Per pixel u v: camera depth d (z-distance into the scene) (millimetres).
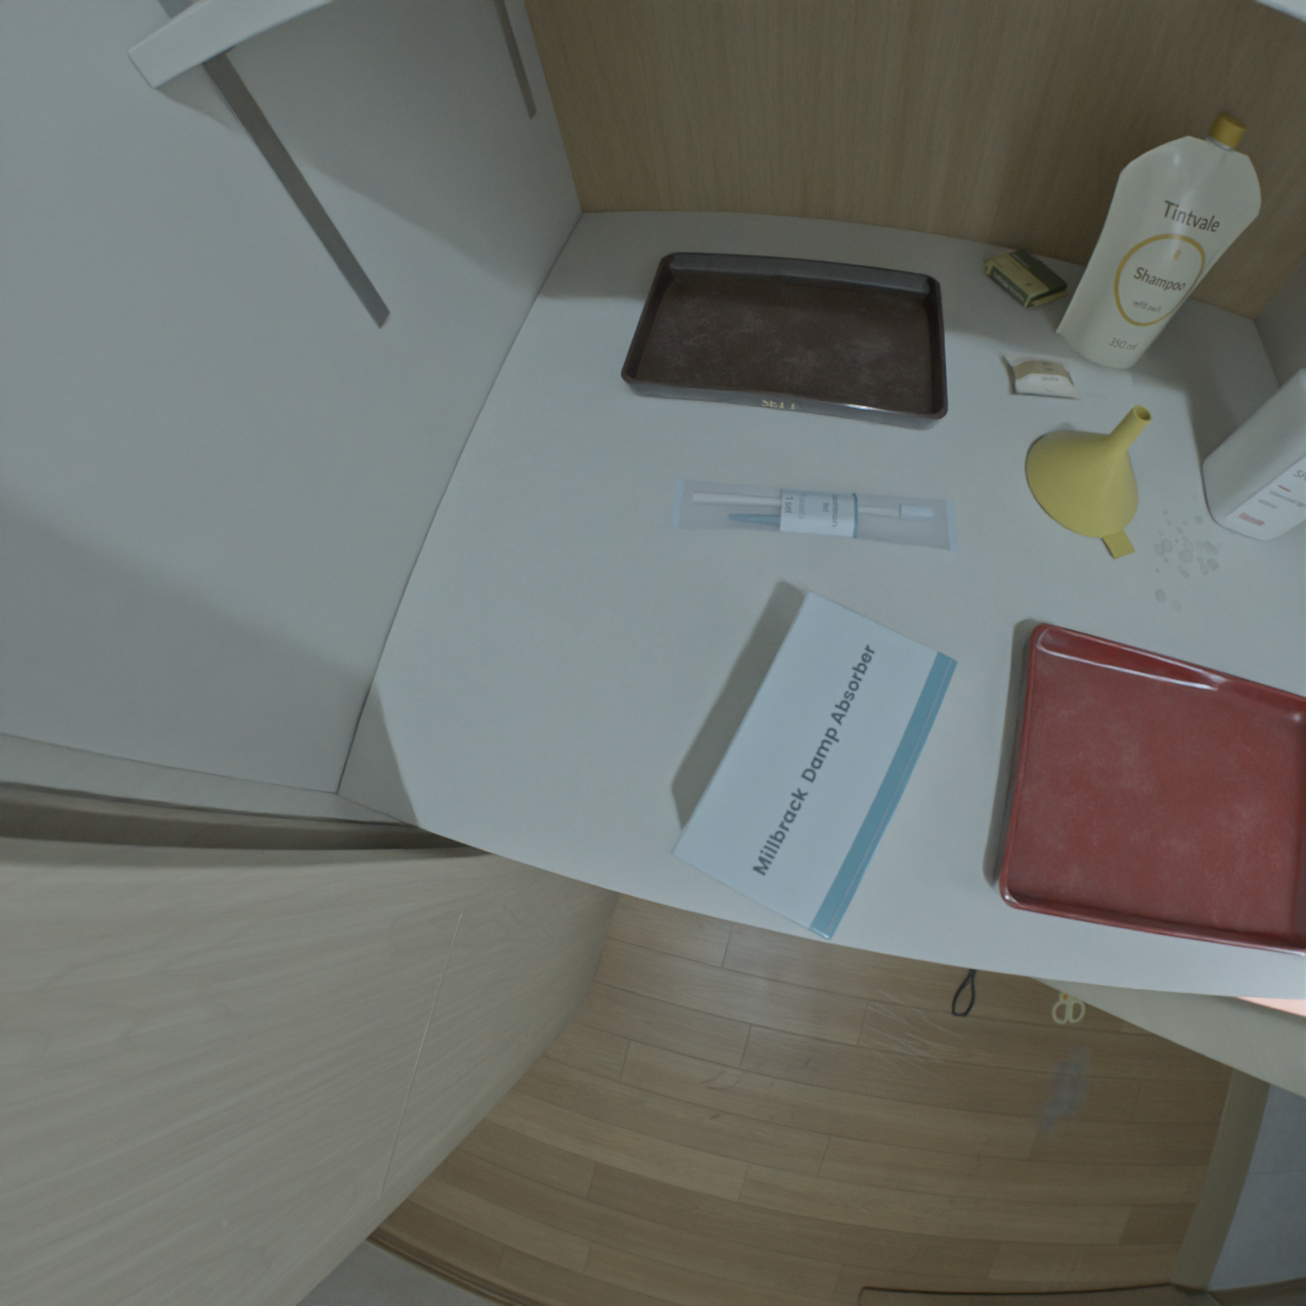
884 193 444
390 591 410
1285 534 322
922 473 387
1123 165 325
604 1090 1015
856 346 426
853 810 248
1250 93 216
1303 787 262
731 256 457
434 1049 413
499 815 360
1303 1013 240
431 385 398
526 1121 1012
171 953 166
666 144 453
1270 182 266
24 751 166
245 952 204
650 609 387
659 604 387
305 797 348
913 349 417
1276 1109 711
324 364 294
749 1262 849
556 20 346
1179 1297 582
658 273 461
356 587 372
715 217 513
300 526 310
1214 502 331
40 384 149
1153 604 329
